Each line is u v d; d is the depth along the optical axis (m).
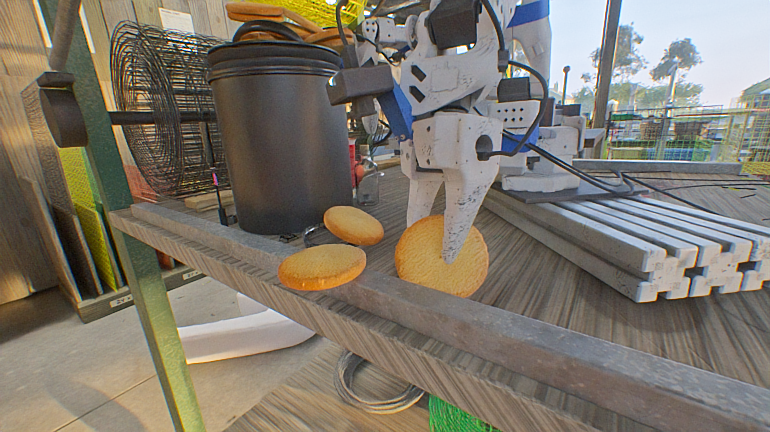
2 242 1.791
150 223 0.488
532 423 0.152
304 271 0.226
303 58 0.365
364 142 1.087
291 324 1.324
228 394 1.133
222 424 1.018
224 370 1.248
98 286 1.694
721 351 0.174
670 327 0.195
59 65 0.460
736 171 0.623
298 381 0.898
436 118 0.191
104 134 0.568
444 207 0.494
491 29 0.189
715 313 0.206
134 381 1.216
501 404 0.160
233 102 0.362
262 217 0.397
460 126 0.183
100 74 2.037
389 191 0.632
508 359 0.166
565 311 0.216
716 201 0.452
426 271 0.230
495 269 0.282
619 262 0.238
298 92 0.364
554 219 0.304
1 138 1.711
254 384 1.172
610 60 2.790
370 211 0.493
